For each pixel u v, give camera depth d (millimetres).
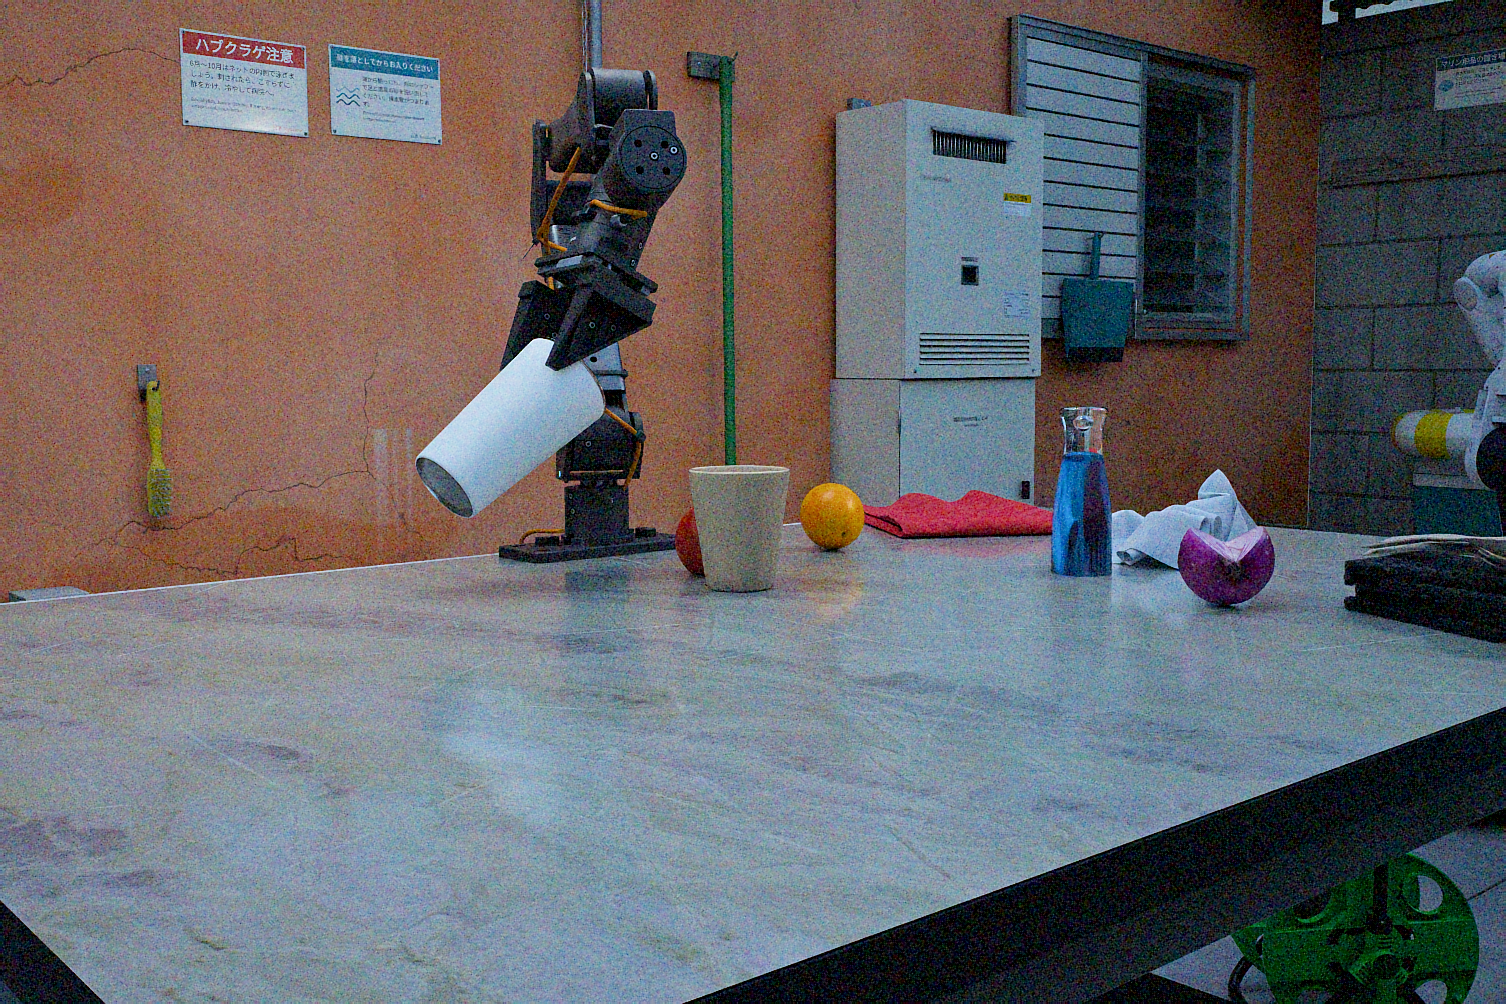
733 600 1185
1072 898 563
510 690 863
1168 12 4216
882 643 1000
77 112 2349
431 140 2748
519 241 2888
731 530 1212
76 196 2356
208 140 2485
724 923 502
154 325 2448
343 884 542
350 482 2693
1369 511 4747
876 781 671
